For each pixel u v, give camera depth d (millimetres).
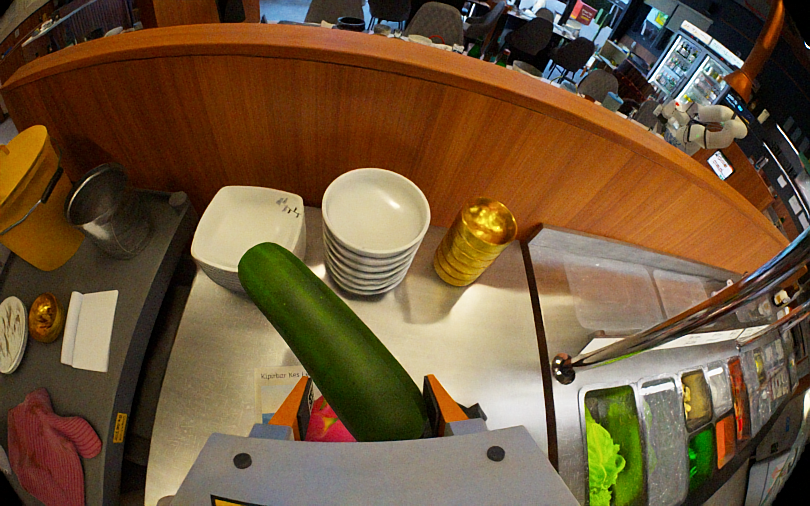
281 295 151
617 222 530
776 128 1438
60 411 229
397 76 325
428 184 483
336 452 81
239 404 329
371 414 124
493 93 334
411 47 341
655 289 600
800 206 1212
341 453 81
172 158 435
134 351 323
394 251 322
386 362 143
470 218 423
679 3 2446
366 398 128
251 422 320
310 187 500
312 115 375
